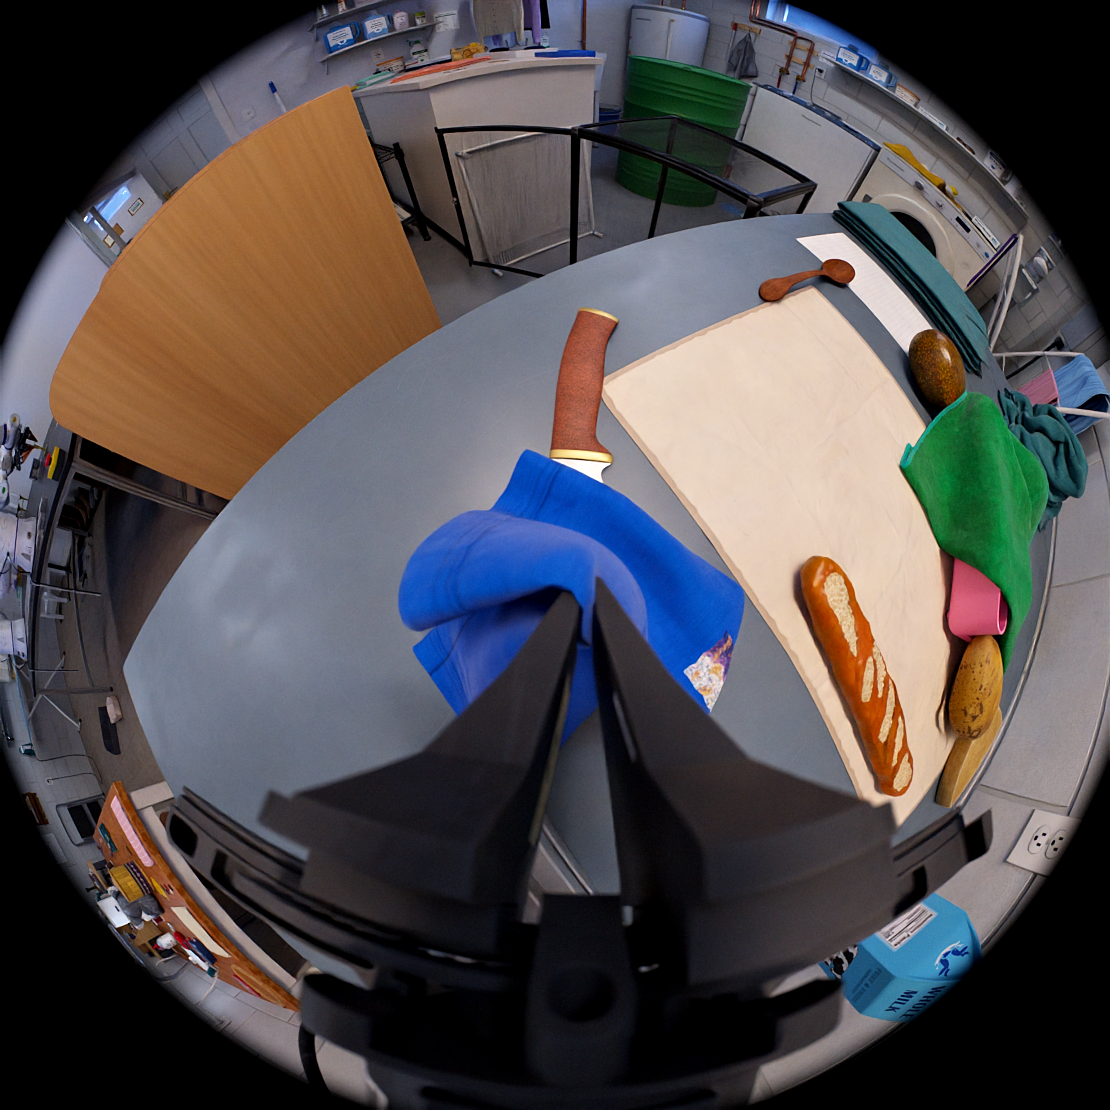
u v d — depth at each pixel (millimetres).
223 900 562
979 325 239
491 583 95
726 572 217
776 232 275
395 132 670
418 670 211
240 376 486
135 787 821
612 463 229
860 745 193
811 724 199
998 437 151
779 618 211
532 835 54
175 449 431
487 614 155
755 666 208
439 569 108
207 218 188
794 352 243
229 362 441
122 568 1049
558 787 198
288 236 352
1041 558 206
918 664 200
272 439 670
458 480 228
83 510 1055
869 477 225
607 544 211
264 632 215
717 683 189
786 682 205
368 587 219
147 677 206
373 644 213
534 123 652
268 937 478
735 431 230
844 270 257
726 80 423
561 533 114
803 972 125
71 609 1010
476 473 229
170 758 192
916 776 181
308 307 515
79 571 1025
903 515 220
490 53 374
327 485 230
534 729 53
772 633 211
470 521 146
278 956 361
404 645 213
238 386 497
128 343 208
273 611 217
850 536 218
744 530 220
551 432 232
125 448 308
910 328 257
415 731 205
